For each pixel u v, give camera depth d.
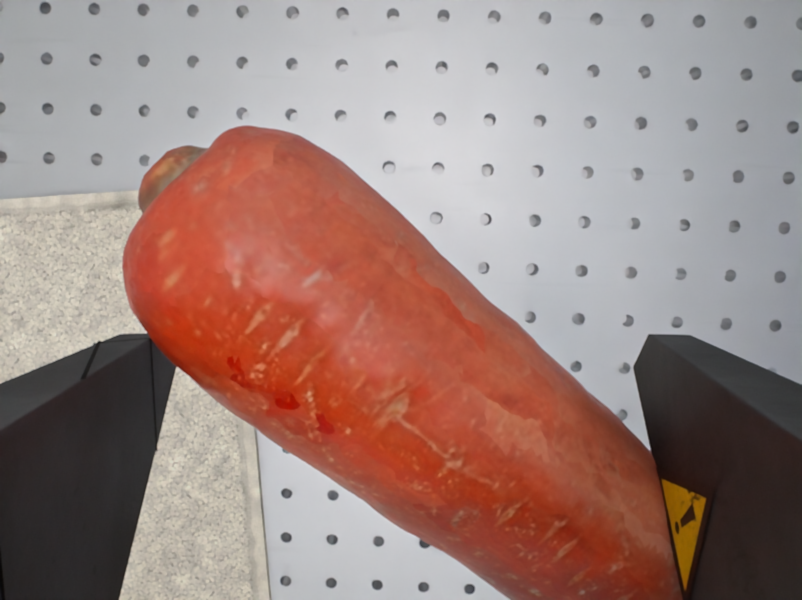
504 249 0.356
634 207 0.352
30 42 0.352
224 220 0.084
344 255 0.086
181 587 0.377
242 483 0.370
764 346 0.357
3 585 0.069
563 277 0.357
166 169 0.094
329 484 0.373
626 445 0.101
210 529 0.373
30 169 0.359
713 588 0.084
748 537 0.075
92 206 0.356
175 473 0.370
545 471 0.091
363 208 0.091
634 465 0.100
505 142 0.350
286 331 0.086
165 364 0.113
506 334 0.096
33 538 0.074
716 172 0.348
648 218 0.352
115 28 0.350
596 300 0.357
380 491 0.094
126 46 0.351
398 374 0.087
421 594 0.378
